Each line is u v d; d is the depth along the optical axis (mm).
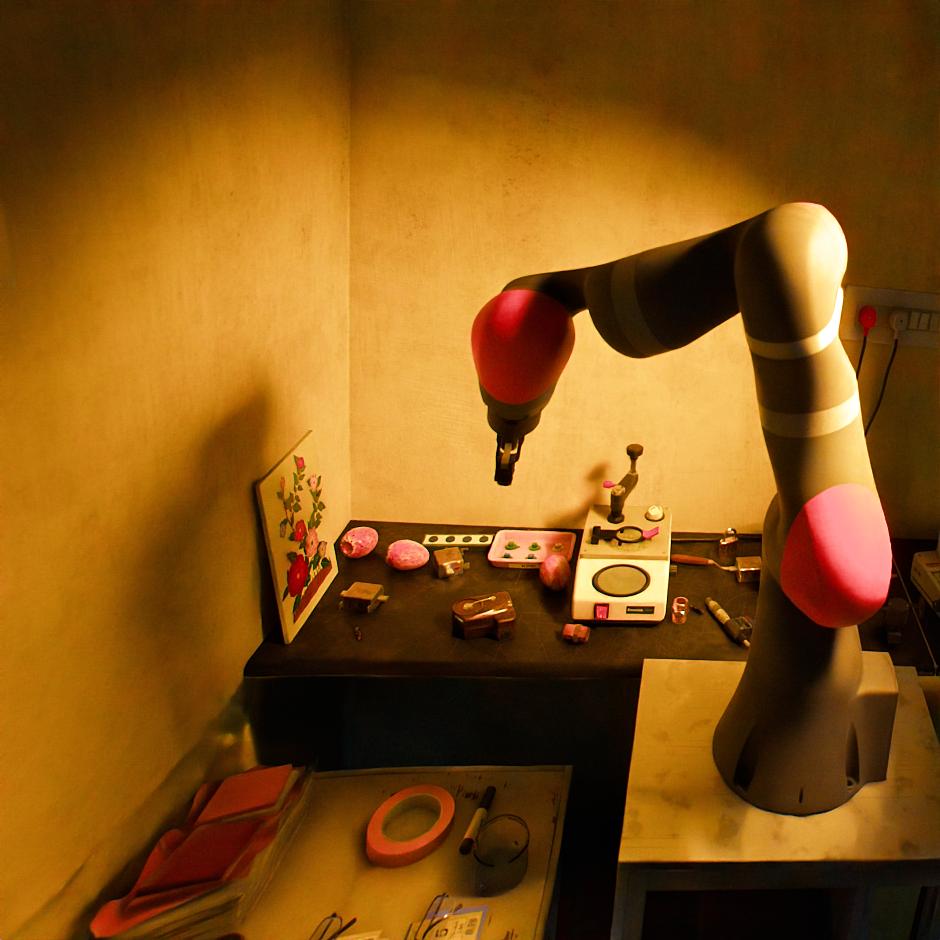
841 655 1172
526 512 1761
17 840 983
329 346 1511
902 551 1892
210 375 1109
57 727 968
